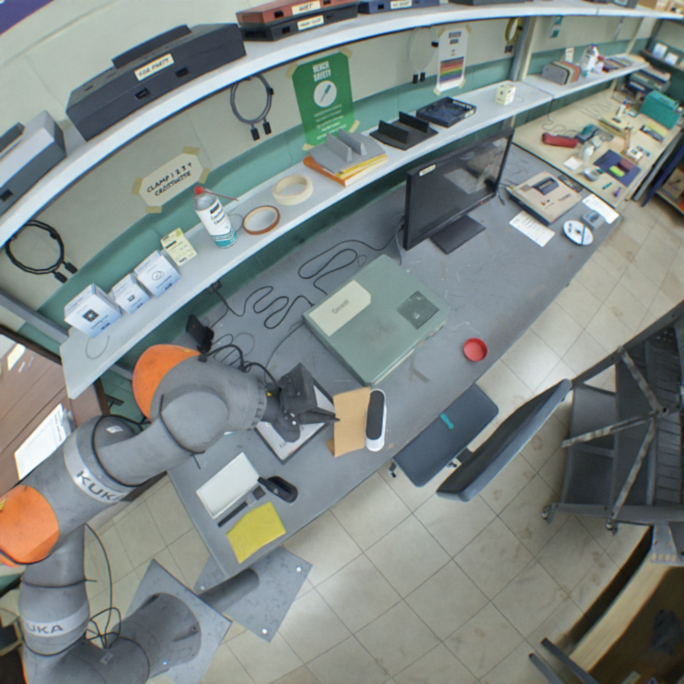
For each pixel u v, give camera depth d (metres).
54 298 0.557
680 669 0.733
